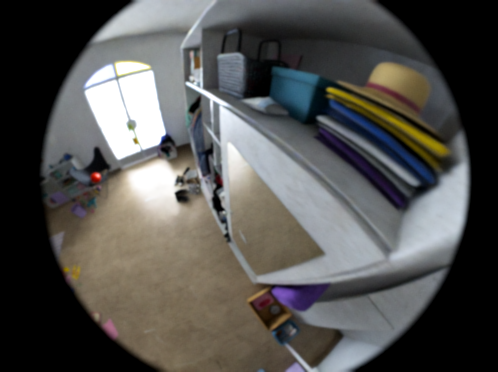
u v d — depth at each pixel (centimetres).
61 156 106.7
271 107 33.6
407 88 11.5
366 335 50.1
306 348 75.8
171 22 89.4
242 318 105.1
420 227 9.4
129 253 127.9
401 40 11.7
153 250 143.6
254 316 108.2
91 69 80.8
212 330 88.9
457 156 7.0
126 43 93.8
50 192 94.5
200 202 216.6
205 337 80.8
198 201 217.3
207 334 84.1
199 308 105.9
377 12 8.6
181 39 144.0
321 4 13.8
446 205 6.5
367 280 54.0
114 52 90.8
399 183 15.8
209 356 64.2
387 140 15.5
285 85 35.3
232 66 41.9
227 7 21.1
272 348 78.3
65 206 124.6
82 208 131.3
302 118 35.5
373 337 43.3
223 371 52.8
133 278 106.4
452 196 6.0
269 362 64.8
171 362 47.9
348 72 36.3
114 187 198.7
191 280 129.5
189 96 119.9
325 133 26.9
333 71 41.4
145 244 145.7
